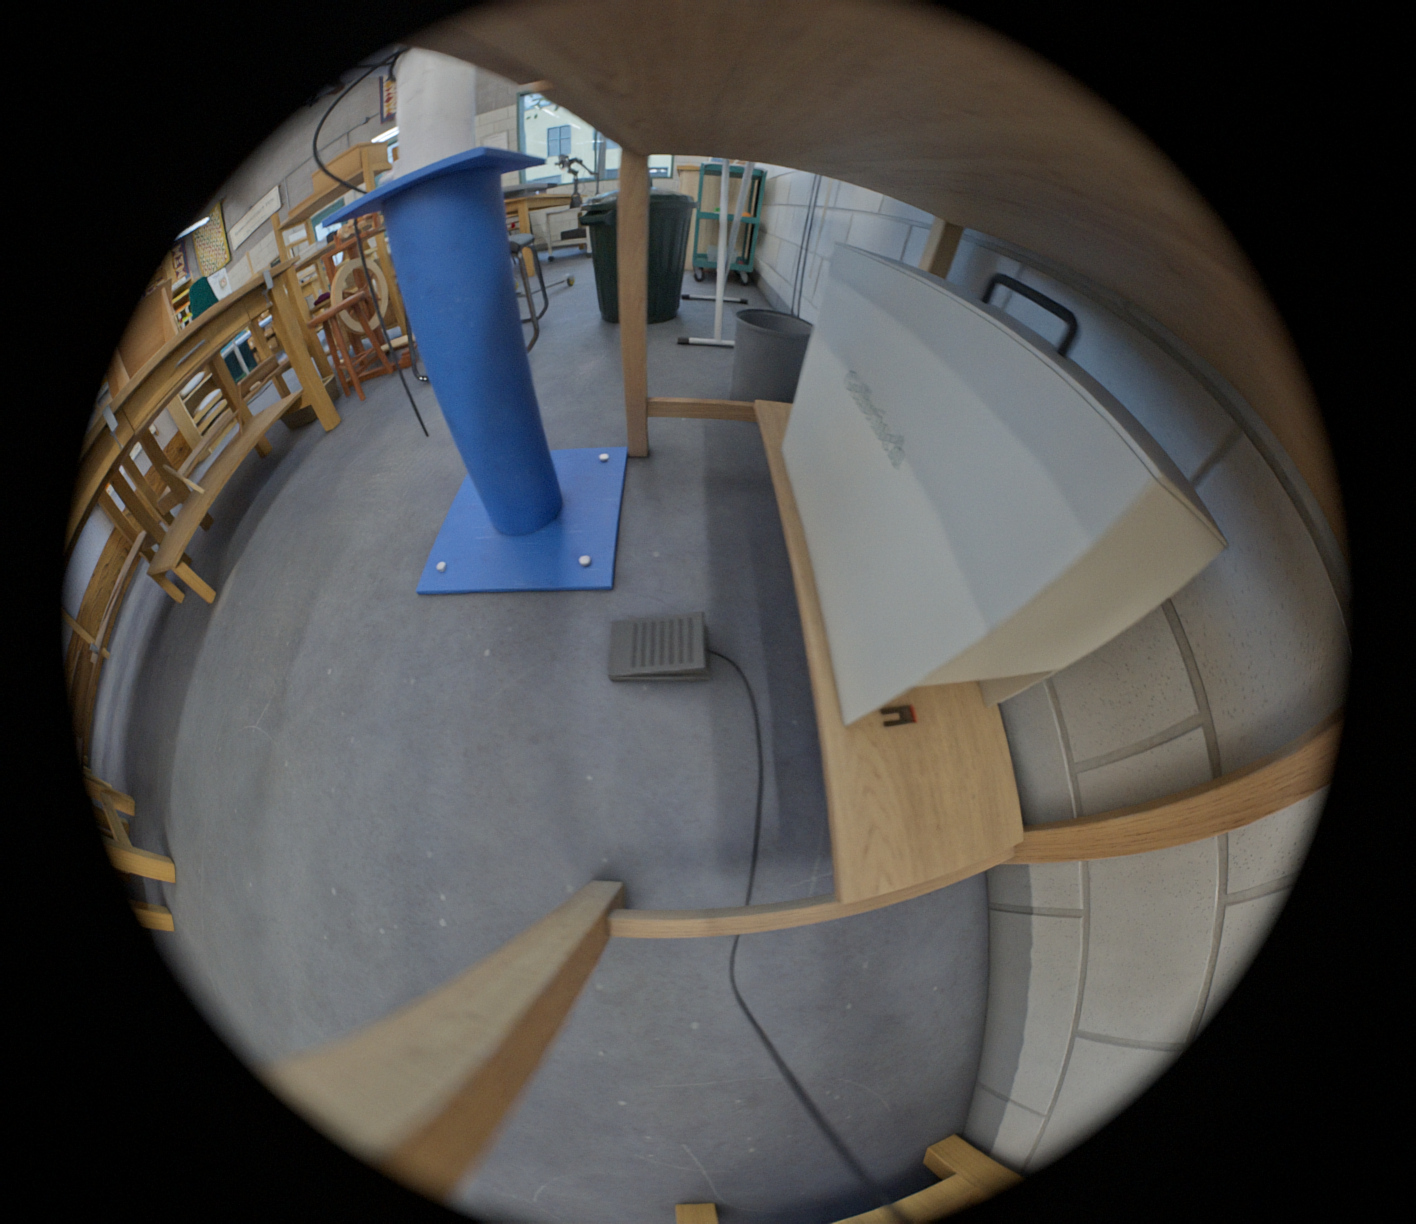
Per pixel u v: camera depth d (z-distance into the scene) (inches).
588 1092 8.23
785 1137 6.54
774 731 20.43
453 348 12.82
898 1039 10.49
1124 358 7.11
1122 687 9.70
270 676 17.10
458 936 12.42
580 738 19.24
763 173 46.37
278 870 10.20
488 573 23.52
